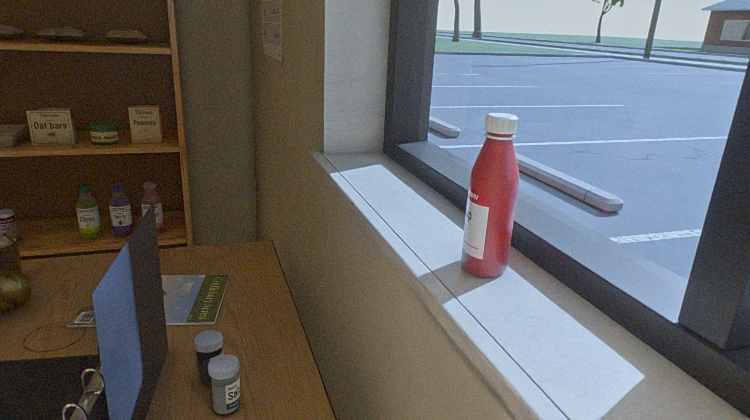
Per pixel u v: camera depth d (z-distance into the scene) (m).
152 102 2.152
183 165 1.947
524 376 0.414
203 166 2.307
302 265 1.374
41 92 2.024
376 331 0.797
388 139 1.059
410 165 0.957
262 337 1.023
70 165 2.138
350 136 1.063
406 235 0.675
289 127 1.426
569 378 0.415
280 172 1.641
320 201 1.115
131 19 2.034
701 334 0.419
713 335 0.409
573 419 0.372
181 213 2.297
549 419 0.370
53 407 0.820
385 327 0.755
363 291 0.850
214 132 2.273
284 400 0.859
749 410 0.382
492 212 0.541
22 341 0.980
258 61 1.993
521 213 0.677
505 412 0.457
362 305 0.861
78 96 2.065
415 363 0.652
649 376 0.422
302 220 1.332
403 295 0.677
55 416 0.803
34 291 1.151
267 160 1.933
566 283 0.563
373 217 0.731
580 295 0.544
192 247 1.398
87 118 2.100
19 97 2.007
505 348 0.449
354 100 1.041
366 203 0.786
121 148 1.868
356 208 0.773
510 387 0.405
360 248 0.850
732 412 0.387
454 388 0.551
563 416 0.374
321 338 1.199
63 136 1.864
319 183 1.112
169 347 0.980
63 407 0.755
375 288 0.788
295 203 1.415
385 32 1.015
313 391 0.882
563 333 0.475
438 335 0.581
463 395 0.532
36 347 0.965
